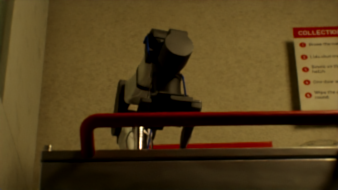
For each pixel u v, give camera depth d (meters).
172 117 1.470
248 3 2.596
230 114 1.472
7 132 1.955
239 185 1.474
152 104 1.855
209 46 2.513
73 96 2.433
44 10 2.478
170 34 1.856
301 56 2.415
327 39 2.444
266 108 2.390
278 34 2.528
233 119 1.469
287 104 2.394
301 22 2.549
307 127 2.352
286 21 2.553
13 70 2.037
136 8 2.600
